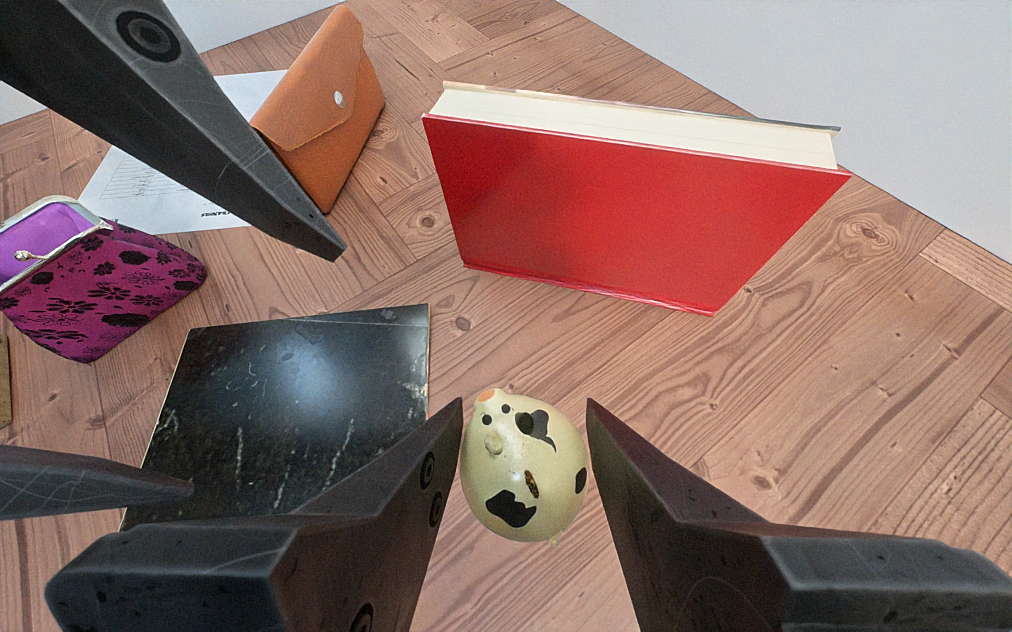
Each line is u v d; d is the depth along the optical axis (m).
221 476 0.261
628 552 0.086
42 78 0.077
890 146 0.342
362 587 0.063
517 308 0.319
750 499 0.245
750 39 0.386
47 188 0.415
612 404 0.277
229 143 0.074
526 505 0.100
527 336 0.306
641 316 0.311
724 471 0.253
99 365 0.310
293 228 0.087
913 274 0.319
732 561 0.050
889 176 0.354
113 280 0.287
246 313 0.328
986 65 0.273
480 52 0.509
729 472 0.253
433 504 0.094
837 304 0.309
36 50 0.071
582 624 0.218
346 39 0.369
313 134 0.330
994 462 0.249
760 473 0.252
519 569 0.232
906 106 0.319
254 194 0.081
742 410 0.272
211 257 0.359
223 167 0.077
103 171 0.424
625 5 0.479
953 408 0.266
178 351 0.313
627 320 0.309
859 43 0.321
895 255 0.329
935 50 0.289
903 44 0.301
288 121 0.308
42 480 0.052
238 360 0.302
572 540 0.238
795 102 0.384
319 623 0.052
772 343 0.295
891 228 0.342
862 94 0.338
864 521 0.236
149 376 0.303
